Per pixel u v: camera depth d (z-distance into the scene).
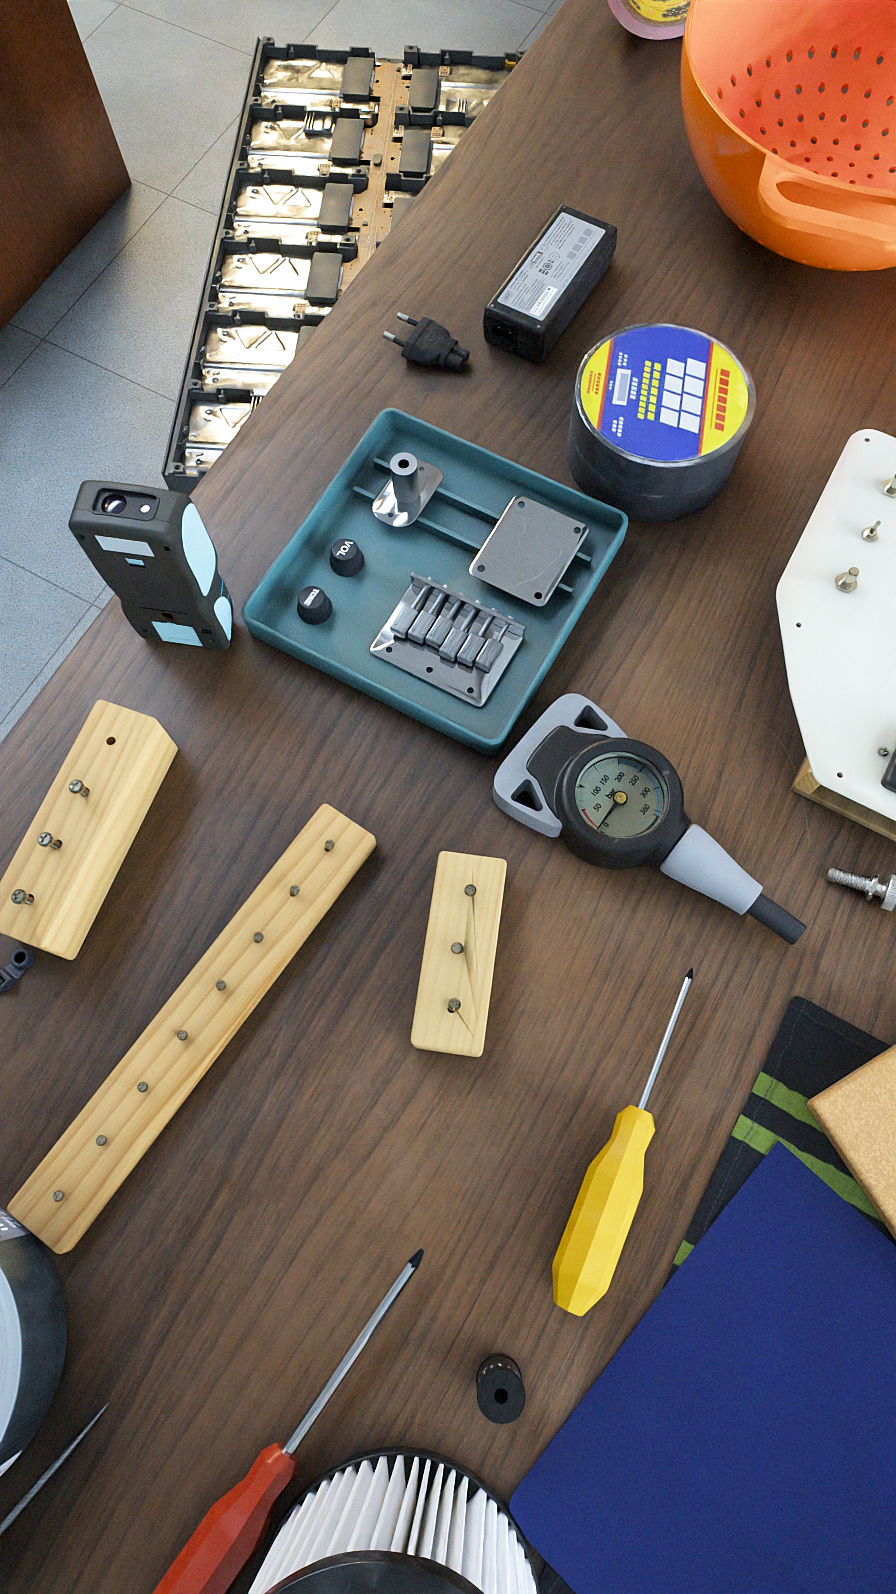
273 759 0.536
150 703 0.548
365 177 1.626
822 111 0.666
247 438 0.607
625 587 0.570
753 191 0.556
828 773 0.497
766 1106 0.474
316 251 1.585
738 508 0.588
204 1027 0.477
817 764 0.499
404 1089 0.478
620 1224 0.436
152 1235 0.458
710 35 0.616
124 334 1.713
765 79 0.654
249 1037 0.487
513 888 0.511
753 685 0.549
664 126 0.693
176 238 1.786
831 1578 0.411
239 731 0.542
